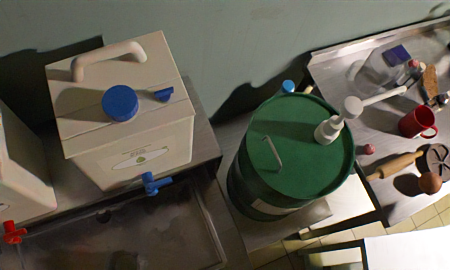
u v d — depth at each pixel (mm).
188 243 1008
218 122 1343
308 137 883
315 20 946
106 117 563
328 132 830
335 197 1676
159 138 614
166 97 578
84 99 571
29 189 614
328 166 860
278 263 1747
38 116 833
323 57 1120
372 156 1046
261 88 1249
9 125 612
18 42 584
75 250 965
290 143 872
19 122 679
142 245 992
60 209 764
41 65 670
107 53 548
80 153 538
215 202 1069
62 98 568
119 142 560
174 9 689
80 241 976
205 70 972
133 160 663
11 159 570
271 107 904
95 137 549
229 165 1284
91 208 999
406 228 1877
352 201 1677
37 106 793
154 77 599
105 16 627
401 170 1039
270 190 850
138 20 676
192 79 990
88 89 578
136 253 885
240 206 1175
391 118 1104
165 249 995
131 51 565
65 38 633
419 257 1074
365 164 1034
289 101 916
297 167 851
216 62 955
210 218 1050
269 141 819
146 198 1044
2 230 729
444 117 1131
